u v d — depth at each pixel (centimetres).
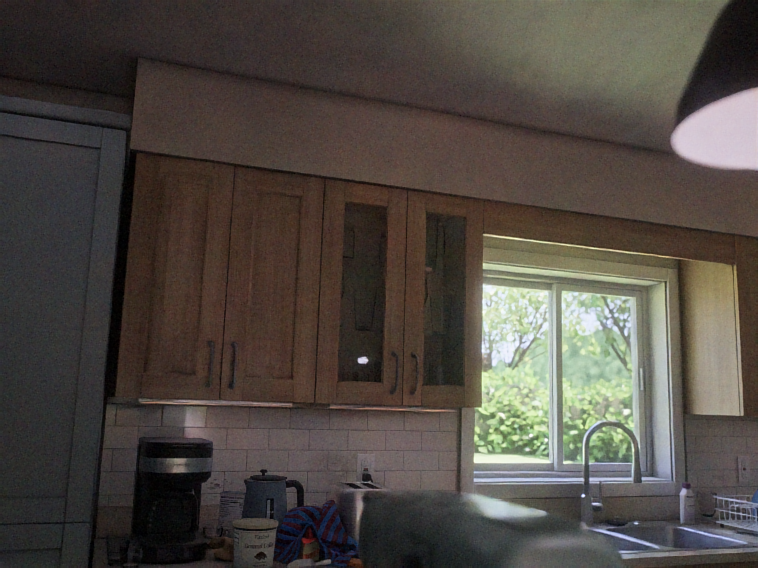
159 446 206.6
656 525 296.1
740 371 299.1
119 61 232.3
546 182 276.2
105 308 189.5
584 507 288.9
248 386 227.6
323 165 245.4
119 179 195.4
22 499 176.6
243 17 203.0
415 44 215.3
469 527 61.5
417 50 218.9
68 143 192.2
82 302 188.4
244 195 235.9
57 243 188.3
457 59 223.8
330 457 266.2
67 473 181.5
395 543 71.0
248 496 225.6
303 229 241.3
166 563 203.0
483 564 56.3
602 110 258.6
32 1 198.1
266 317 232.9
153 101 228.5
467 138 266.8
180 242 226.8
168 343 221.2
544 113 262.8
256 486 225.1
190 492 212.6
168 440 215.1
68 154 192.4
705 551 245.3
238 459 254.7
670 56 217.7
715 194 305.4
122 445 242.2
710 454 327.1
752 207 311.7
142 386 216.7
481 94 248.4
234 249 232.3
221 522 241.8
